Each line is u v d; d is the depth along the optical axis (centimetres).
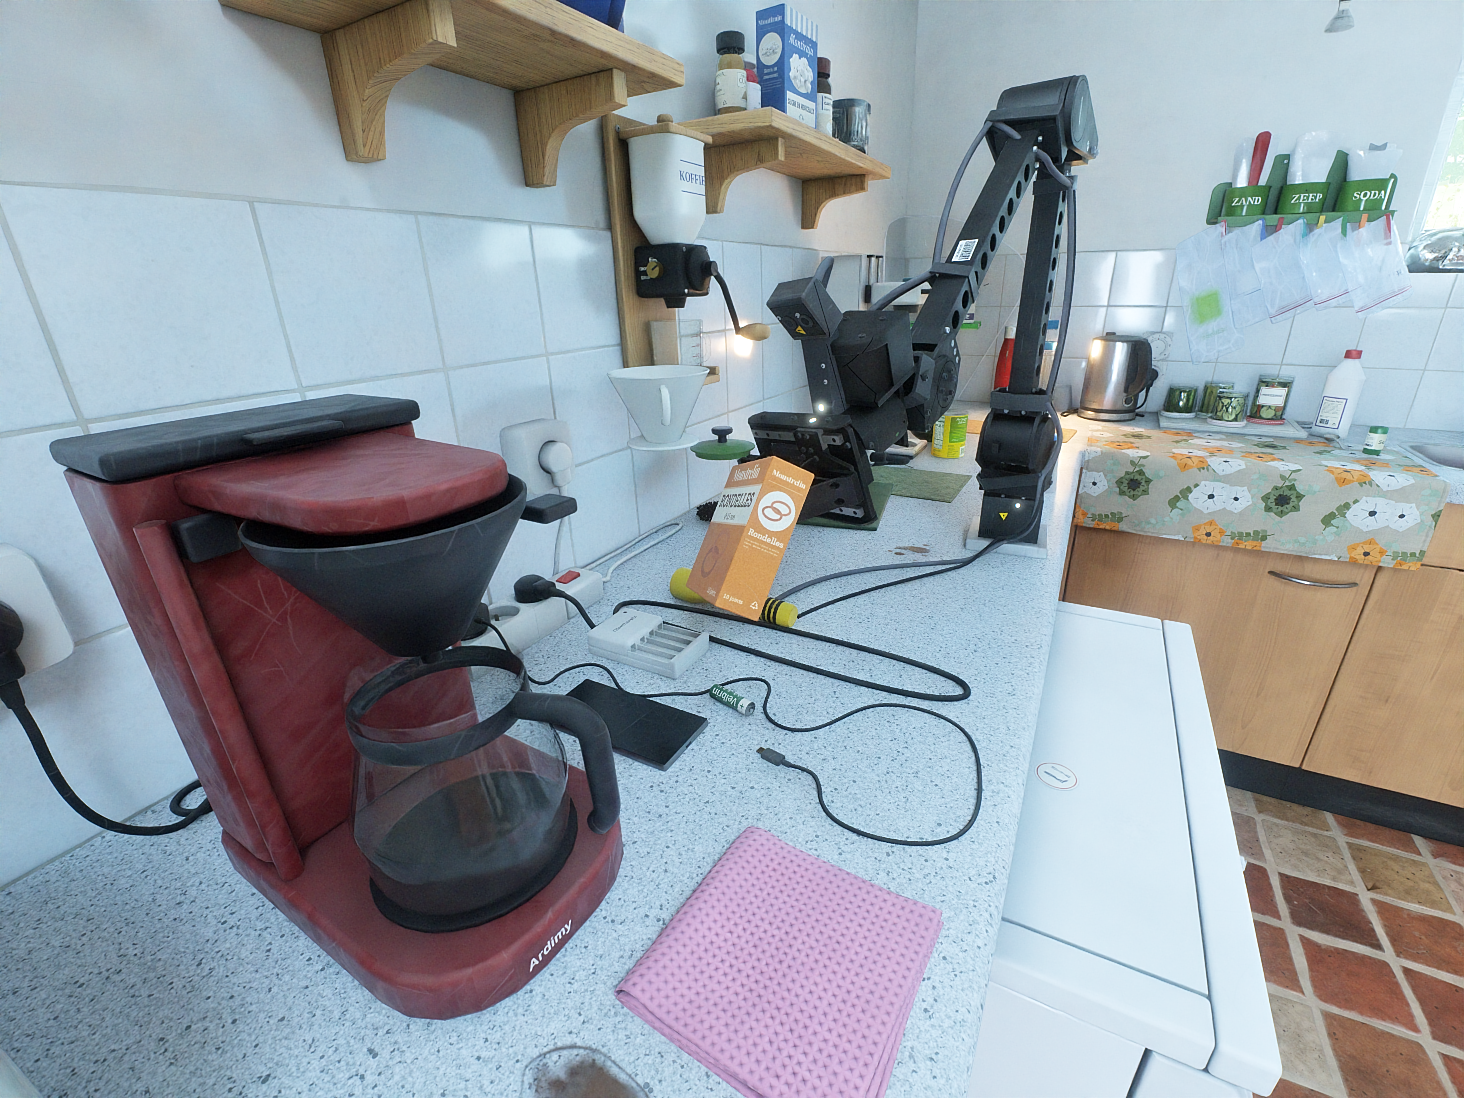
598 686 64.2
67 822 46.4
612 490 96.9
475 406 72.8
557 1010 35.8
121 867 45.4
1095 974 41.7
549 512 36.7
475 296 70.3
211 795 41.2
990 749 55.2
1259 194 157.1
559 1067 33.1
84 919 41.5
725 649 71.9
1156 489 145.8
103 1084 32.3
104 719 47.5
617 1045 34.1
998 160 68.6
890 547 98.4
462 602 33.0
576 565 92.5
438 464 32.6
